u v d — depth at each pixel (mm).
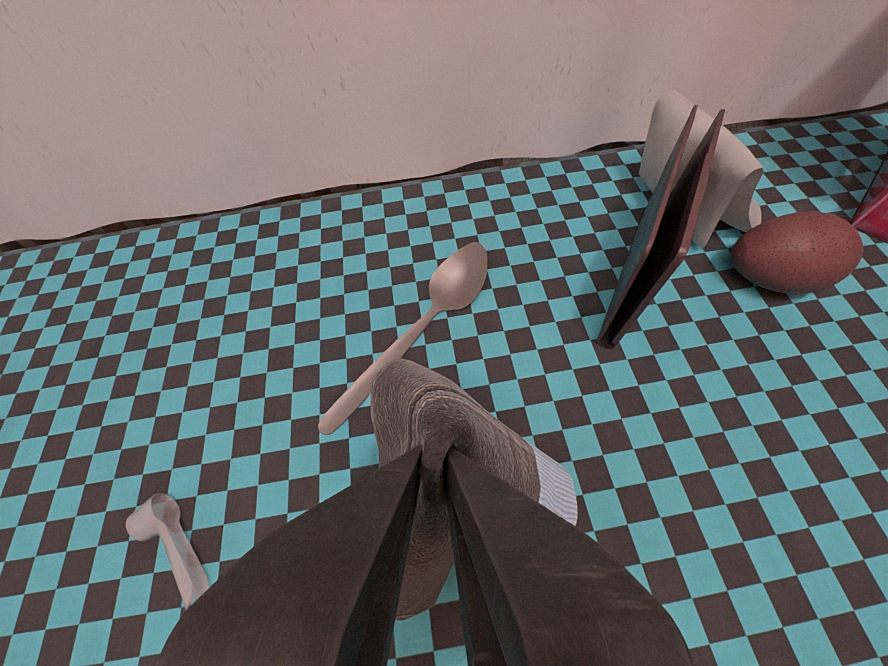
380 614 76
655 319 282
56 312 322
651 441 239
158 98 278
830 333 267
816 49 333
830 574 199
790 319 275
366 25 264
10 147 294
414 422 123
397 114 321
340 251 335
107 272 341
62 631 207
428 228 342
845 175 344
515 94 329
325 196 372
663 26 298
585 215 338
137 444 259
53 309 323
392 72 292
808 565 201
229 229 358
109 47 246
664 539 212
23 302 330
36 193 327
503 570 54
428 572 135
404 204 359
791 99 374
